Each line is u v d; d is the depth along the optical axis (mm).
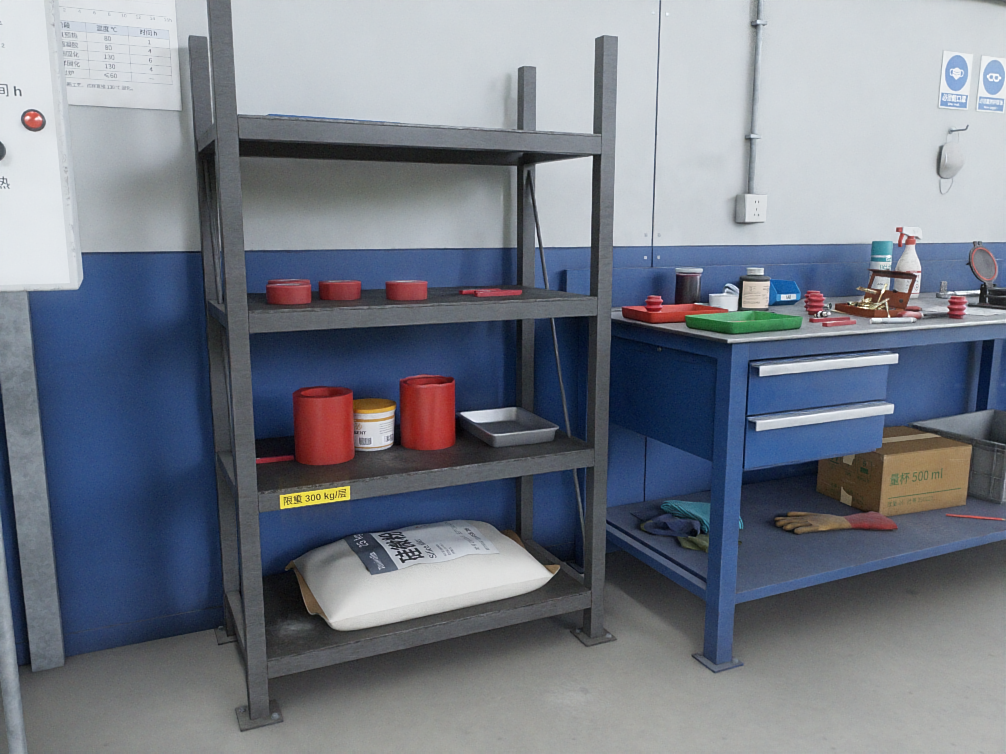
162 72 1957
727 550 1986
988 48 3121
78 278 1151
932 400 3311
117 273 1989
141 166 1974
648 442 2745
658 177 2594
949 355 3311
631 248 2594
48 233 1122
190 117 2001
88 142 1919
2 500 1964
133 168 1967
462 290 2058
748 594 2054
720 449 1955
